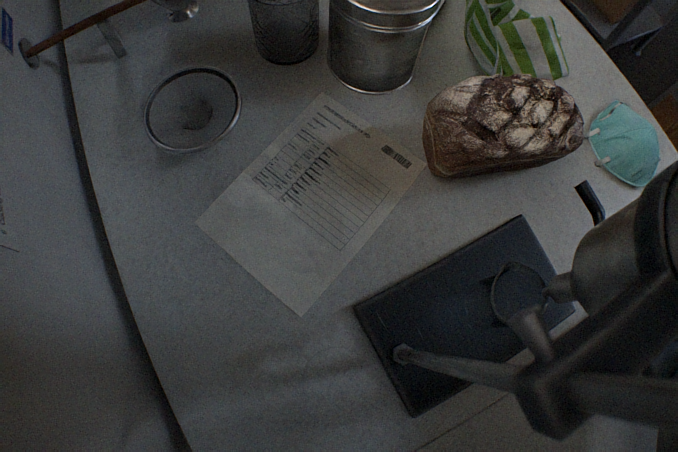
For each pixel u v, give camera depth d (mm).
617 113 431
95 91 442
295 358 358
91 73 451
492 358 351
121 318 375
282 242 392
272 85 449
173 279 376
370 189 412
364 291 380
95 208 434
